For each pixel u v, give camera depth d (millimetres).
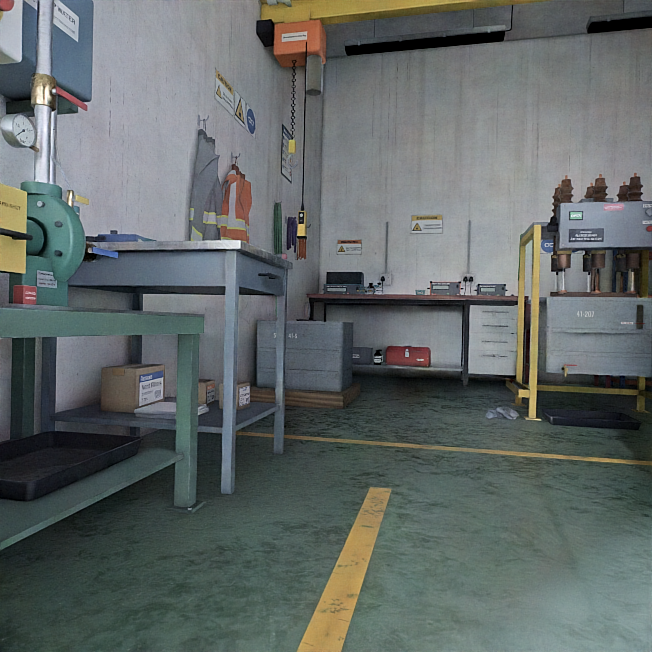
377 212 6065
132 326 1256
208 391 2190
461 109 5854
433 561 1283
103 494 1211
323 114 6205
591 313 3366
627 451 2514
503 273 5758
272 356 3843
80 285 2068
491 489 1869
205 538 1387
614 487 1928
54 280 1358
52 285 1351
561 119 5625
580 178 5584
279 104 4604
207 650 912
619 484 1967
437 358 5856
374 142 6071
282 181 4743
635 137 5466
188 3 2958
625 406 4031
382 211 6052
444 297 5166
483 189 5804
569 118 5607
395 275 6020
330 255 6189
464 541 1408
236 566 1232
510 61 5739
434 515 1597
